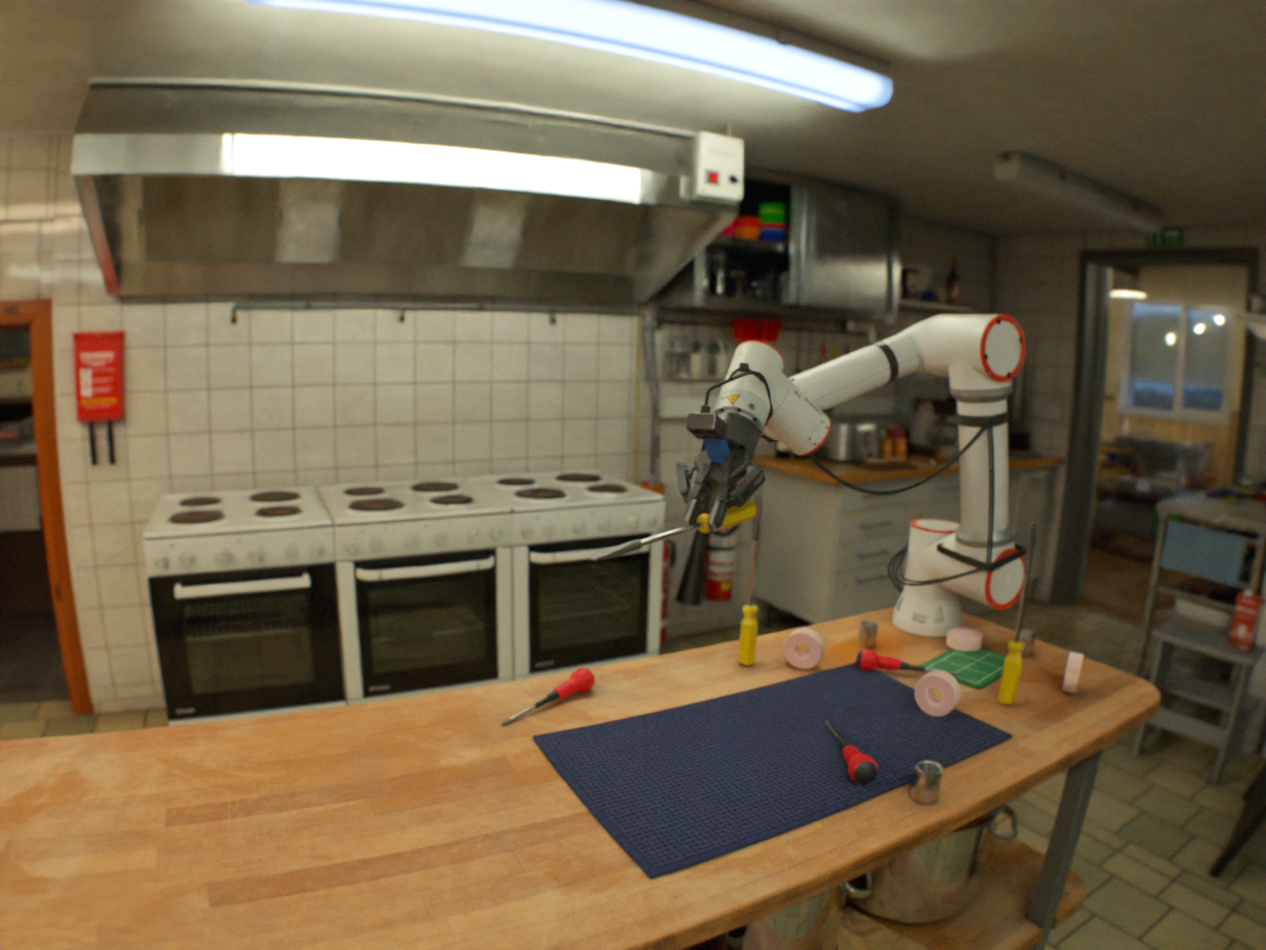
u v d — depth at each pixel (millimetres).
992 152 2635
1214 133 1960
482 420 3194
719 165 2560
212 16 1534
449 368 3094
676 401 3551
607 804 913
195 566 2186
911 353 1384
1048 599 4316
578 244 3037
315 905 692
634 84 2203
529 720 1134
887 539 3602
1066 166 2675
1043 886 1208
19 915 583
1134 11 1319
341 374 2895
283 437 2826
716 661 1377
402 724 1097
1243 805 2088
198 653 2503
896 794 933
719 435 1046
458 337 3090
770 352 1176
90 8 1369
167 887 679
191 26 1572
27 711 2533
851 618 1604
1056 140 2361
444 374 3088
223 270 2513
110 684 2622
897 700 1203
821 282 3458
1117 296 7579
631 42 1594
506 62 2011
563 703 1196
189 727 1020
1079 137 2283
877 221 3567
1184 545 2623
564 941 674
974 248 4437
